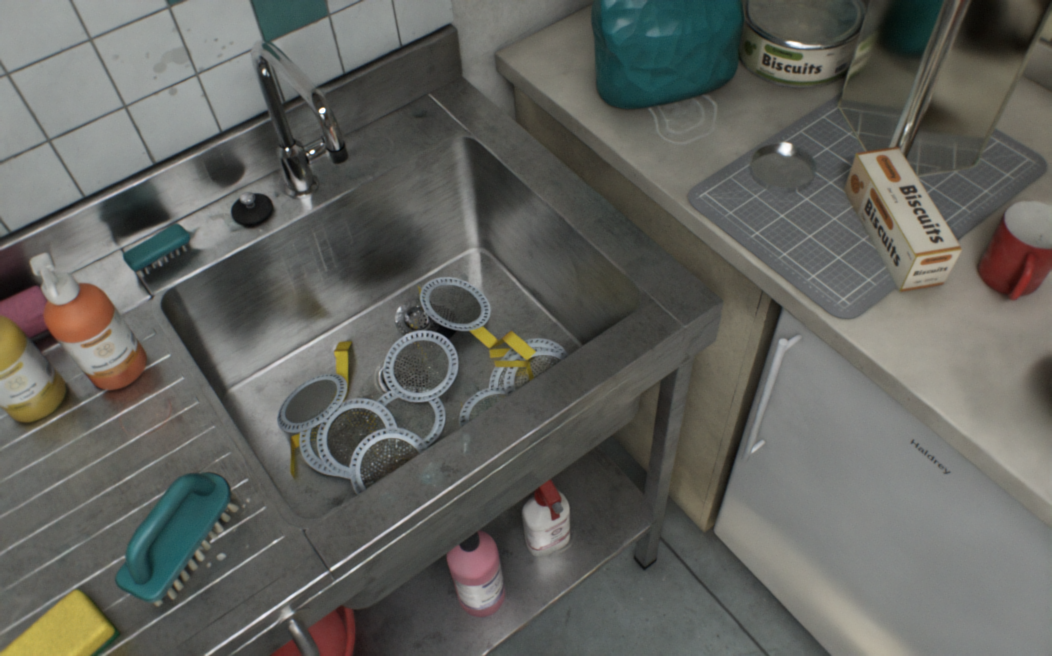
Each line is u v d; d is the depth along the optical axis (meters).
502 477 1.072
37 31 1.007
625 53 1.282
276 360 1.435
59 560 0.980
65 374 1.129
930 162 1.239
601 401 1.110
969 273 1.157
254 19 1.164
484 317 1.475
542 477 1.279
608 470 1.758
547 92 1.409
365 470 1.286
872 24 1.213
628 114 1.370
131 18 1.063
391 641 1.576
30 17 0.993
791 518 1.543
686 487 1.858
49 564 0.977
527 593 1.617
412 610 1.608
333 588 0.983
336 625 1.592
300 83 1.005
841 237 1.199
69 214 1.165
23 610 0.946
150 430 1.074
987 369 1.069
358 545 0.969
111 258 1.237
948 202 1.228
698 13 1.259
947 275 1.127
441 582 1.637
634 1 1.241
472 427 1.051
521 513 1.711
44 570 0.974
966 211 1.217
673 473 1.876
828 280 1.156
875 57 1.220
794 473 1.453
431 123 1.377
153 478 1.035
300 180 1.269
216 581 0.958
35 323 1.135
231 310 1.302
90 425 1.080
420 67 1.373
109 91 1.105
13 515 1.015
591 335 1.382
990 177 1.253
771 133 1.331
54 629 0.897
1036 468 0.989
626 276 1.181
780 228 1.213
